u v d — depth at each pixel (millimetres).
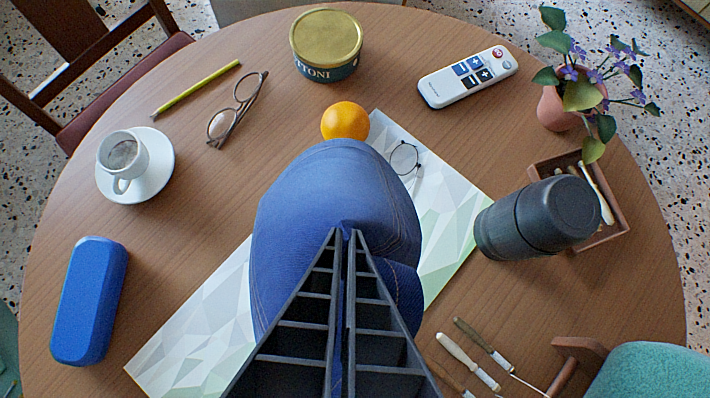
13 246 1219
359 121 536
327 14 569
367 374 114
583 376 473
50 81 778
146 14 865
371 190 260
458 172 553
